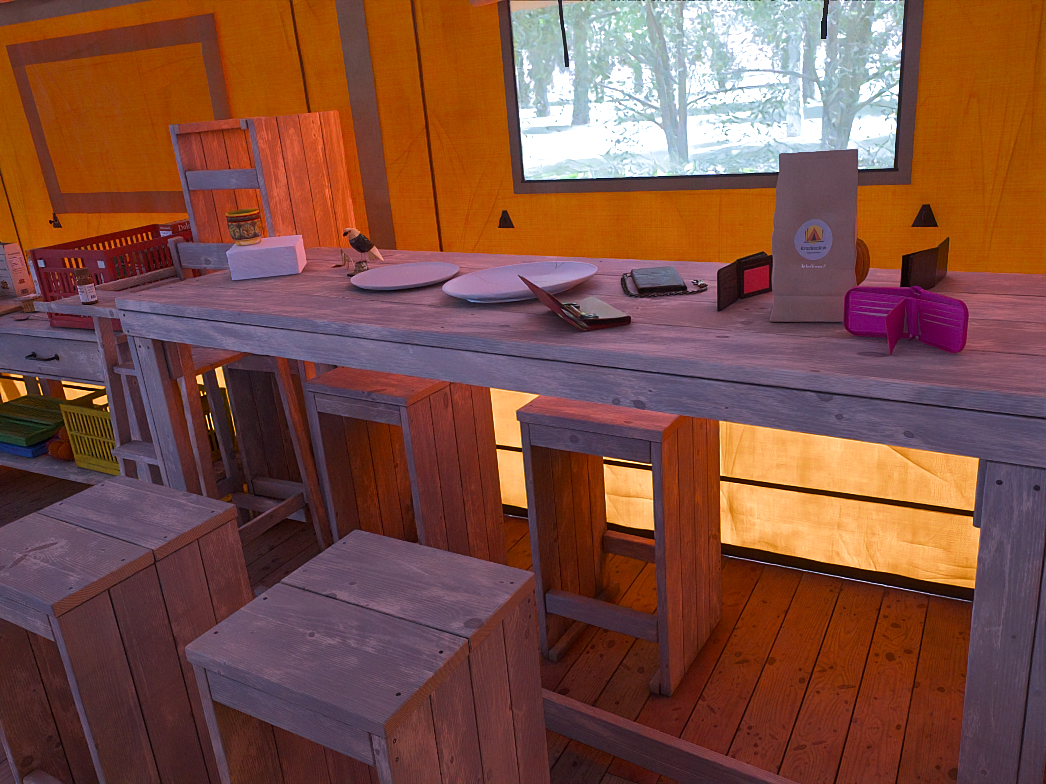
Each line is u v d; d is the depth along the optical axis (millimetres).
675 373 1377
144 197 3614
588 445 2102
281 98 3111
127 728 1650
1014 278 1650
